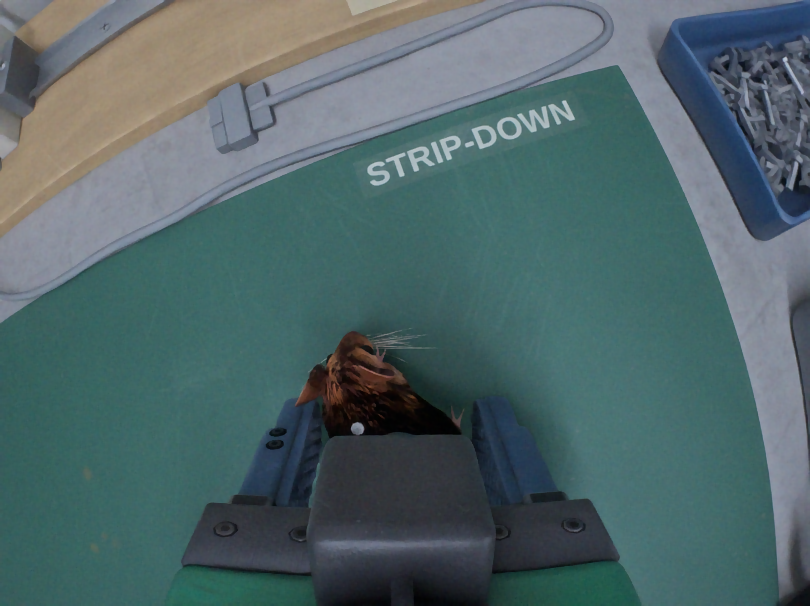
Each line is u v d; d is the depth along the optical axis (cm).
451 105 19.7
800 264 17.2
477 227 19.1
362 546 6.6
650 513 16.9
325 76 20.5
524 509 9.8
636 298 17.9
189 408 19.9
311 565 6.9
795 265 17.3
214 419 19.7
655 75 19.1
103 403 20.6
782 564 15.7
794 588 15.3
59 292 21.7
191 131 21.8
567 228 18.6
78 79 22.4
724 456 16.7
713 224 18.1
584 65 19.6
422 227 19.4
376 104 20.6
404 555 6.7
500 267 18.8
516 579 7.8
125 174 22.2
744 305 17.5
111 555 19.7
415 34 20.8
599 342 18.0
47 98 22.7
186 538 19.3
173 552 19.3
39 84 22.2
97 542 19.9
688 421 17.1
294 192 20.3
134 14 21.4
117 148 21.9
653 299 17.8
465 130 19.6
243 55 20.6
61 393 21.0
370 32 20.8
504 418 15.1
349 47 21.2
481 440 15.3
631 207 18.4
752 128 17.0
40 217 22.9
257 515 9.6
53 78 22.1
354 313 19.4
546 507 9.8
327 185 20.2
